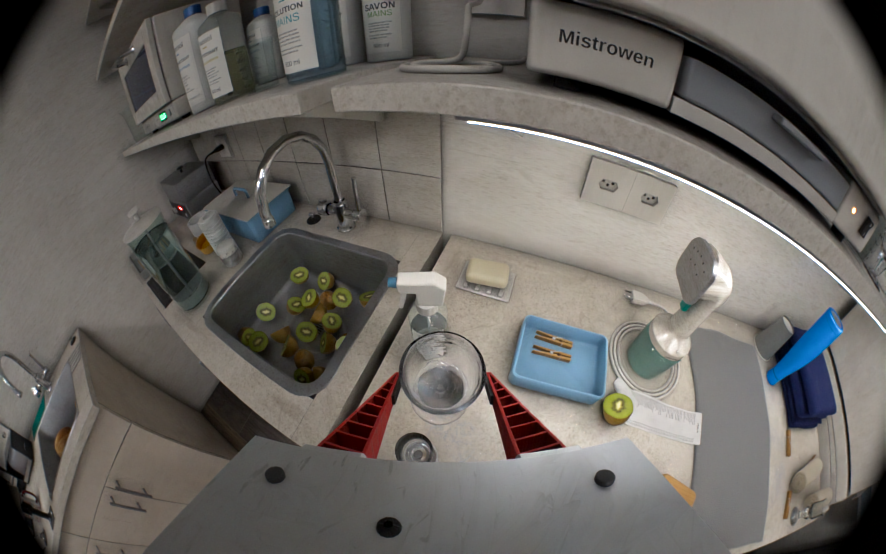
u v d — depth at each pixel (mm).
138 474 343
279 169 707
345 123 525
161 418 585
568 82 145
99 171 399
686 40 77
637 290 533
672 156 114
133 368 660
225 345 445
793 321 332
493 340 467
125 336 626
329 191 701
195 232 690
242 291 594
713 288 229
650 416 344
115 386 426
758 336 386
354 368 432
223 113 212
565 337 457
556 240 563
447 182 565
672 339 329
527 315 455
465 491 56
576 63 121
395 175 587
